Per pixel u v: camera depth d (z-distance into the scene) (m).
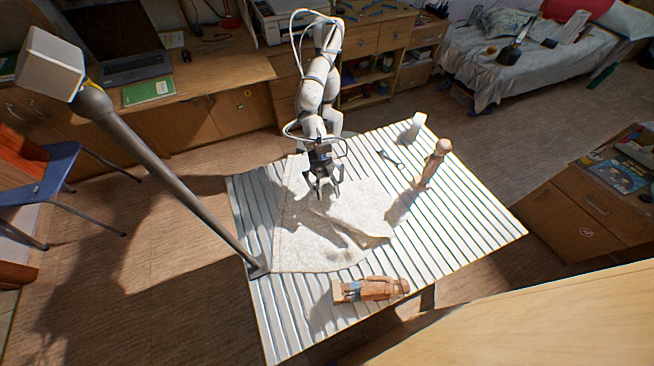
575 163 1.127
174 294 1.268
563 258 1.325
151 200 1.602
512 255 1.393
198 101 1.535
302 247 0.679
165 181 0.273
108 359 1.108
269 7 1.360
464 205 0.775
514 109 2.160
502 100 2.236
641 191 1.036
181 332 1.170
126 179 1.701
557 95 2.282
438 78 2.443
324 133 0.694
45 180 1.143
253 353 1.122
